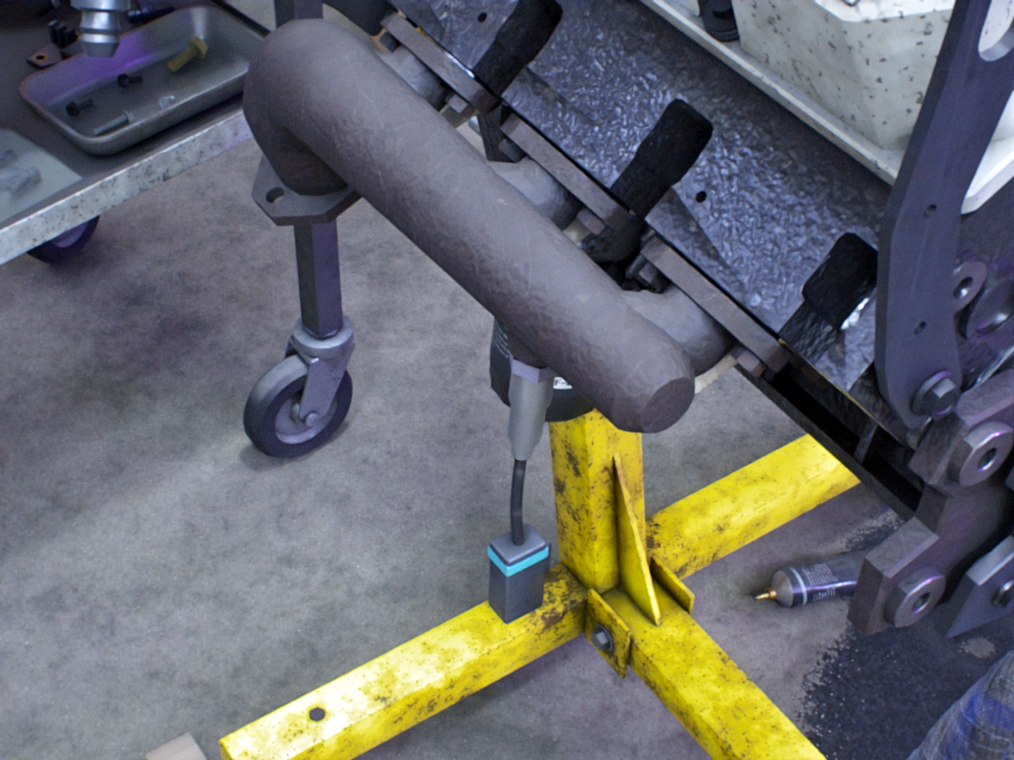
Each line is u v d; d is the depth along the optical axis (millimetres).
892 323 617
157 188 2177
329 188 914
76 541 1750
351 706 1454
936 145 563
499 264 724
